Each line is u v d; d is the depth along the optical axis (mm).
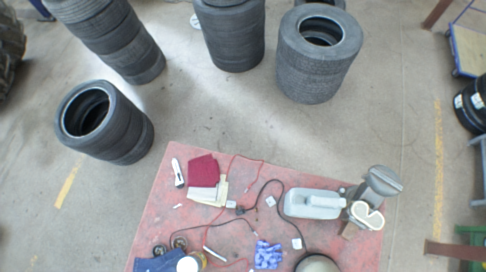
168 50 2580
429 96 2118
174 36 2663
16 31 2326
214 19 1660
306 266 816
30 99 2525
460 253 1264
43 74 2668
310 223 971
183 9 2854
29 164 2171
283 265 915
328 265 791
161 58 2367
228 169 1087
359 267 884
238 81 2330
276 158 2000
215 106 2239
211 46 2070
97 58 2656
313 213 822
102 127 1484
